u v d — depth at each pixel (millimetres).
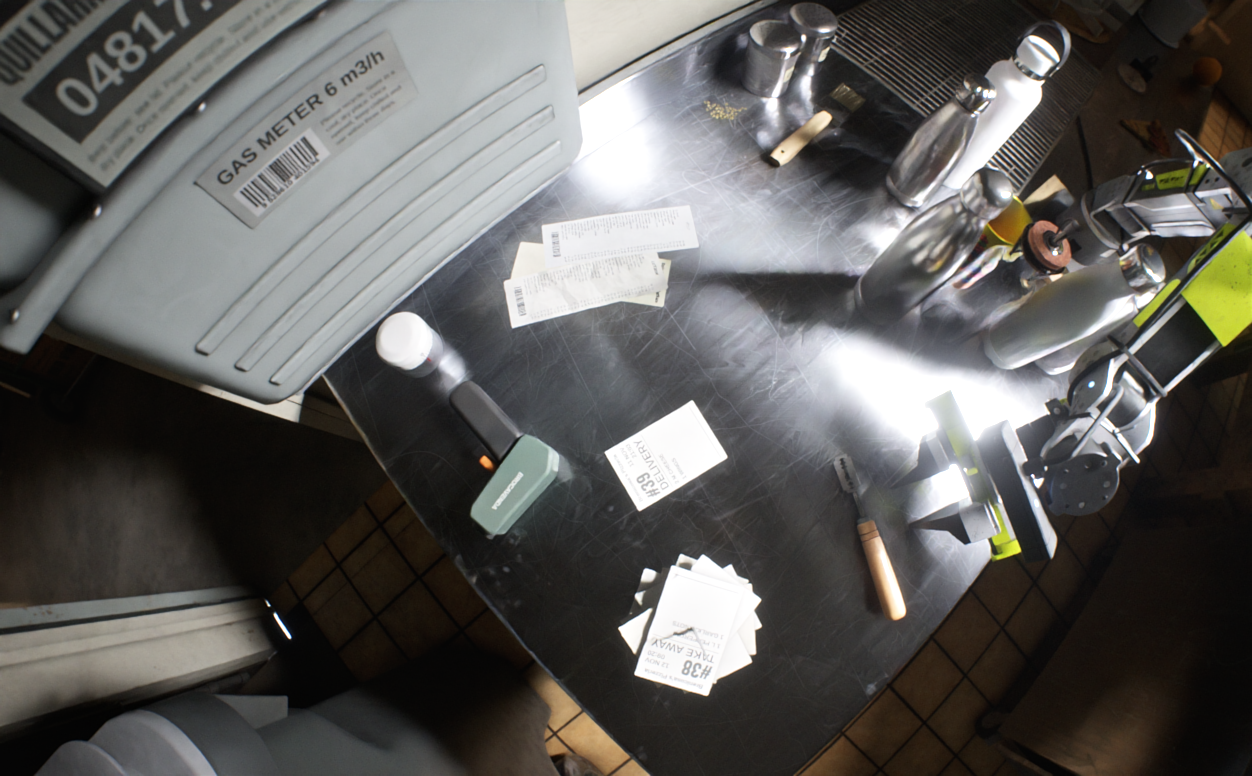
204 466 1365
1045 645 1286
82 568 1248
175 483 1347
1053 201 590
